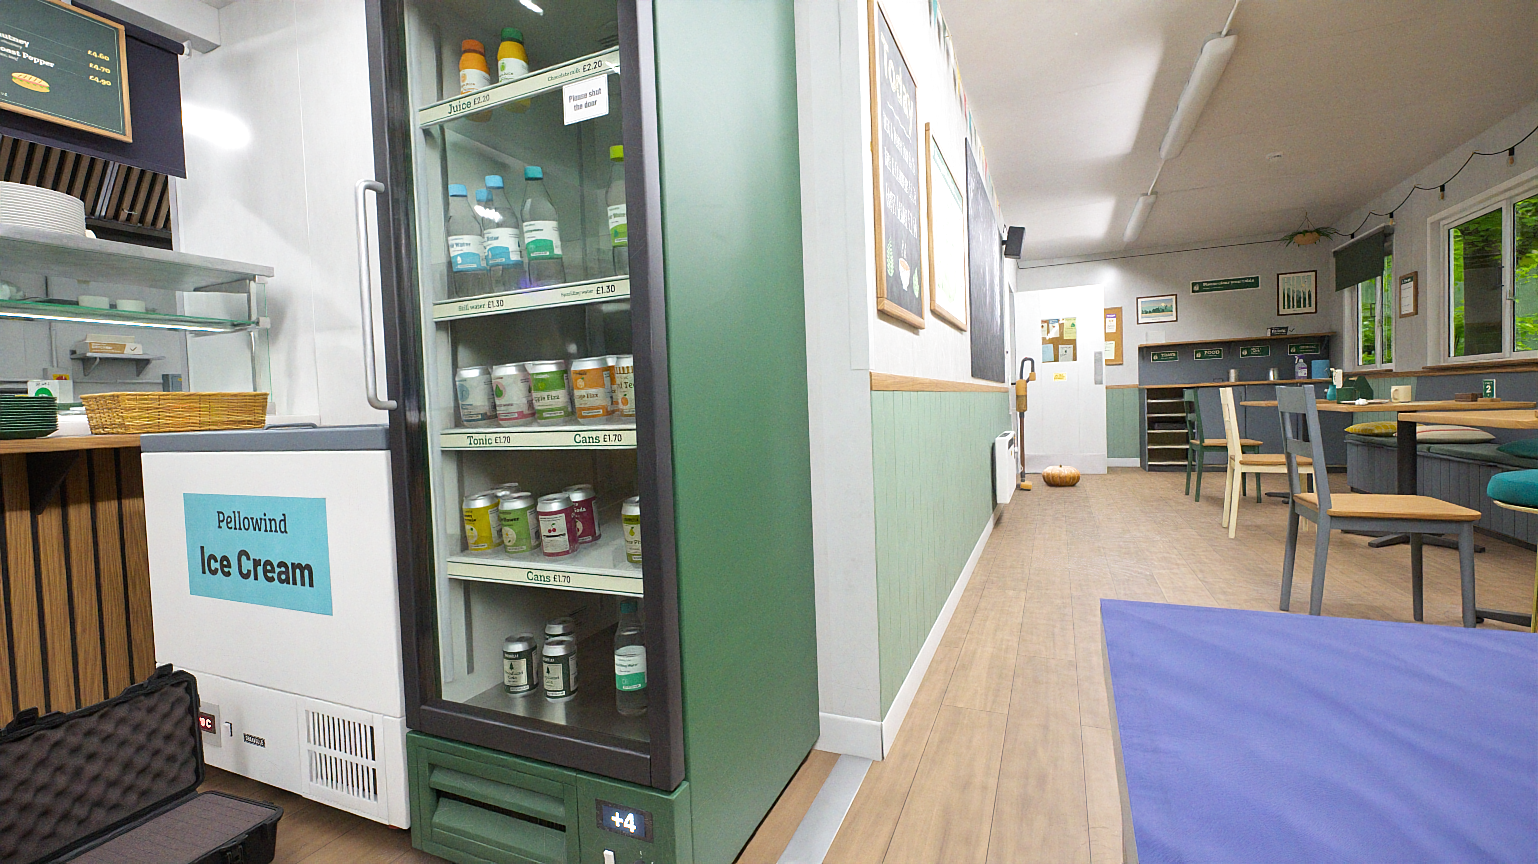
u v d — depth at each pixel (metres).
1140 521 4.367
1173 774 0.236
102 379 3.889
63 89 2.132
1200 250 7.180
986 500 3.991
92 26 2.200
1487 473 3.540
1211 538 3.798
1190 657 0.339
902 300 1.848
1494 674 0.306
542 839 1.140
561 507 1.186
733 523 1.212
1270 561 3.255
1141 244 7.229
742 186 1.277
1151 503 5.041
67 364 3.753
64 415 1.933
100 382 3.867
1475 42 3.141
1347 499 2.352
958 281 2.944
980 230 3.917
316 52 2.311
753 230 1.320
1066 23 2.848
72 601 1.775
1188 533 3.952
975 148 3.872
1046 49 3.057
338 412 2.354
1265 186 5.290
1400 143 4.443
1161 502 5.069
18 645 1.674
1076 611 2.621
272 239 2.462
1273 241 6.915
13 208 1.918
